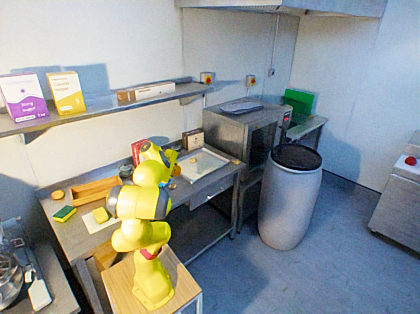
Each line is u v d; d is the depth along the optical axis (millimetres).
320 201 2978
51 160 1560
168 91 1738
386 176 2845
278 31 2772
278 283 2022
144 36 1699
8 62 1248
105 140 1770
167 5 1737
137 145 1768
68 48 1409
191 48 2014
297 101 3053
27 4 1221
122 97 1493
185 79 2070
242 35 2383
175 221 2338
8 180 1433
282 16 2725
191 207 1680
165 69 1911
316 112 3207
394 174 2136
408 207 2130
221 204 2606
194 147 2170
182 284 1241
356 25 2585
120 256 1703
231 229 2298
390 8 2345
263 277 2065
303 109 3050
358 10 1913
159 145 2141
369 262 2230
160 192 840
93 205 1493
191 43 1996
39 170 1531
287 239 2184
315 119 2973
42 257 1542
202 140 2199
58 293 1345
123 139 1870
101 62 1562
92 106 1446
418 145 2182
